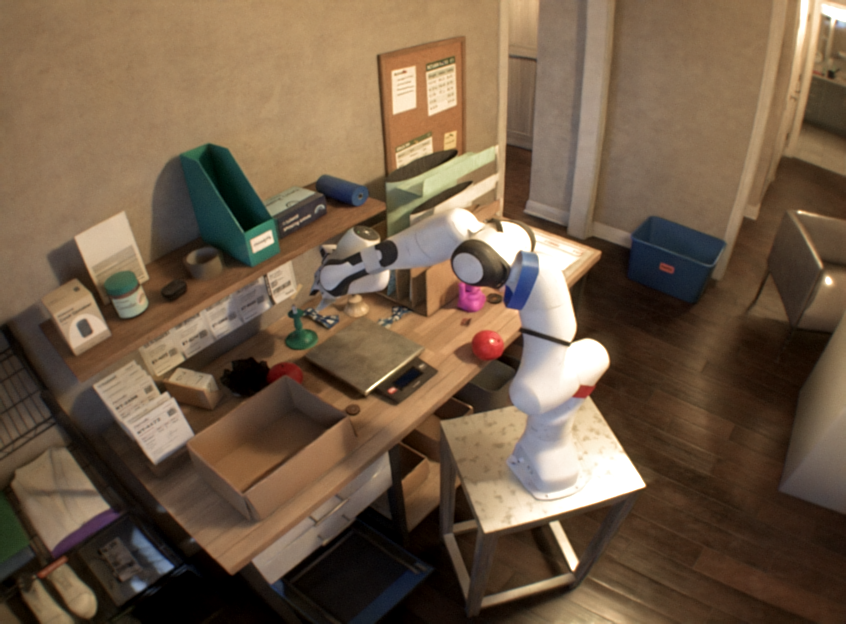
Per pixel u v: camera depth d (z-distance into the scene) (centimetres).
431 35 182.9
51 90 98.5
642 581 180.7
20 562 98.5
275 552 129.2
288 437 143.8
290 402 150.2
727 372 270.2
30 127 98.5
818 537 179.7
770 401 249.7
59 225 114.4
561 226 399.5
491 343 160.6
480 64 211.4
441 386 158.2
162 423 127.9
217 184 142.5
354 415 150.2
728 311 312.0
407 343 168.0
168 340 154.4
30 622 126.5
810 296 238.1
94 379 138.4
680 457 228.9
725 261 327.7
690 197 323.4
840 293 245.5
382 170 195.9
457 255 109.9
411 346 166.9
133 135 120.2
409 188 160.6
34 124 99.0
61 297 106.3
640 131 322.1
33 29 87.9
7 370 115.3
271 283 178.0
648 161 330.1
